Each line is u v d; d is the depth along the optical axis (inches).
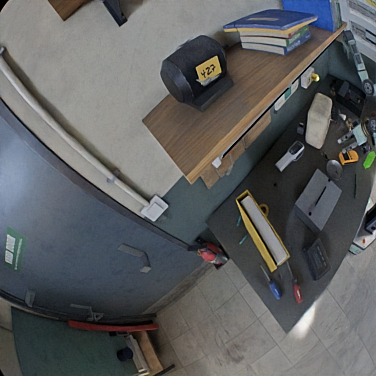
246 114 8.61
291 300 19.02
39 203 12.74
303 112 32.21
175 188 23.36
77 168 13.40
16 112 6.02
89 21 6.54
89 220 18.90
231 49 14.31
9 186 8.66
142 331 52.88
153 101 14.66
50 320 20.88
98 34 7.84
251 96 9.11
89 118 11.77
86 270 23.25
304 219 22.73
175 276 45.83
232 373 35.66
